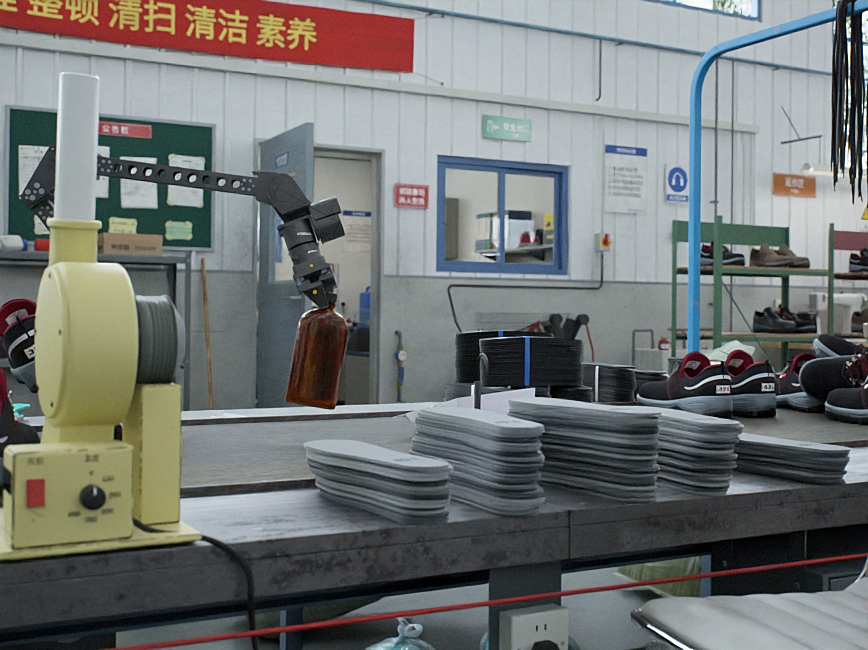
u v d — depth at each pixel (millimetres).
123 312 1073
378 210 7066
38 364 1157
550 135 7668
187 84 6446
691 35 8317
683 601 1162
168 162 6359
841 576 1549
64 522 1026
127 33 6253
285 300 6167
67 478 1028
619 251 7978
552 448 1456
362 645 3149
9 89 5972
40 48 6009
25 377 1695
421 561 1207
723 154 8468
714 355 3635
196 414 2417
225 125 6538
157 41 6316
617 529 1338
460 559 1231
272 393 6354
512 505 1255
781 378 2724
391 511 1233
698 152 2888
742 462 1616
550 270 7705
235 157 6585
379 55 7005
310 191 5893
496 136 7449
